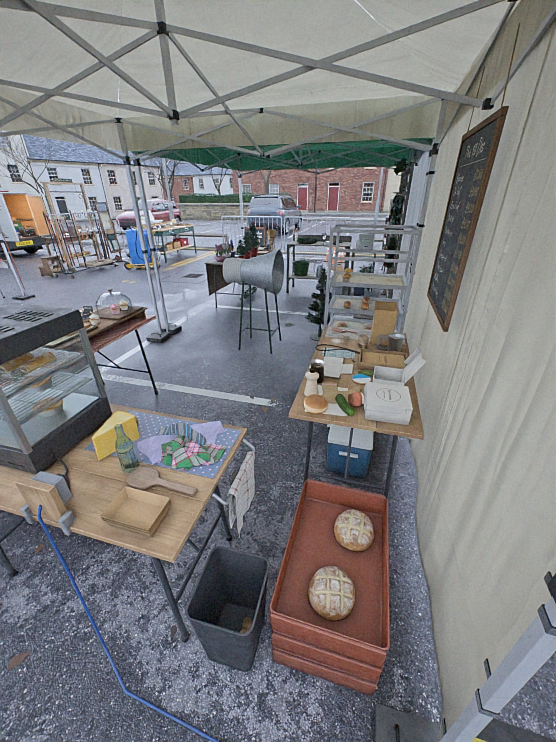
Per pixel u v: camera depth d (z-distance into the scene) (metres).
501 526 0.834
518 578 0.732
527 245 0.865
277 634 1.140
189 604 1.119
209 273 5.109
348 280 2.616
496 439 0.914
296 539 1.448
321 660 1.154
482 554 0.921
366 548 1.384
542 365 0.743
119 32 2.179
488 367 1.010
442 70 2.105
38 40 1.908
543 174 0.830
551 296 0.731
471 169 1.330
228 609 1.432
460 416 1.199
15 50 1.912
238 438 1.345
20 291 5.823
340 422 1.440
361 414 1.488
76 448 1.297
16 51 1.921
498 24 1.437
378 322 2.118
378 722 1.089
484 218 1.287
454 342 1.480
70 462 1.228
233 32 2.031
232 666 1.246
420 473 1.805
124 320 2.418
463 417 1.166
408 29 1.278
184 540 0.957
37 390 1.229
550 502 0.659
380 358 1.916
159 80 2.541
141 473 1.156
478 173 1.224
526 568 0.709
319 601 1.167
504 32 1.293
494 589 0.834
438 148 2.512
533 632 0.573
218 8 1.895
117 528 0.983
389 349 2.053
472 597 0.952
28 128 2.365
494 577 0.837
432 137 2.621
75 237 8.020
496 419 0.926
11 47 1.883
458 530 1.113
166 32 1.491
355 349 2.114
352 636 1.129
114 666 1.238
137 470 1.169
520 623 0.690
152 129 3.045
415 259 2.307
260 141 2.896
